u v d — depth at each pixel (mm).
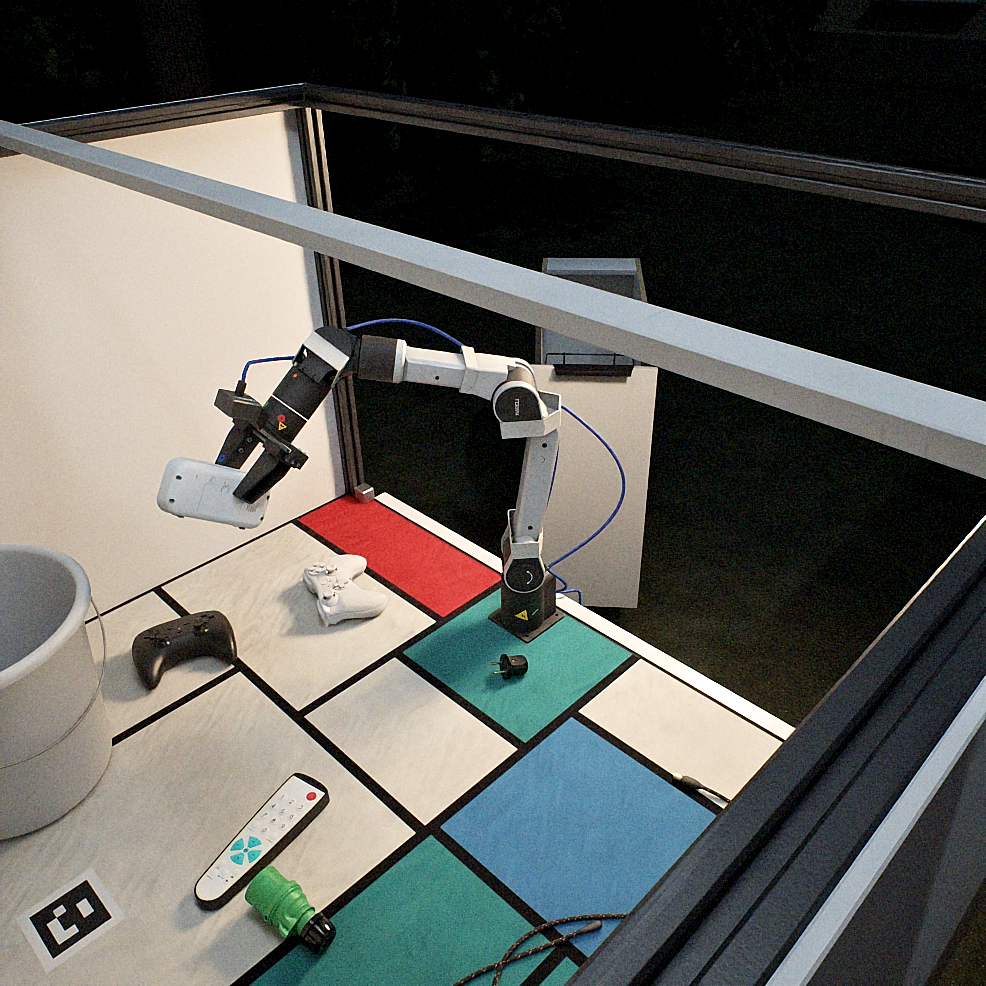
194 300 1355
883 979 327
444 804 1108
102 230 1216
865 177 788
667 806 1098
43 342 1215
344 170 7245
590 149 990
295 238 612
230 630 1341
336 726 1223
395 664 1326
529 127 1041
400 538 1605
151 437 1389
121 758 1182
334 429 1658
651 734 1198
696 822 1077
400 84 7095
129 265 1261
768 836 210
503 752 1178
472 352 1169
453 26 6026
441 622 1405
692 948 189
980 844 469
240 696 1276
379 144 7208
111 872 1035
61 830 1086
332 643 1369
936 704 239
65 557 1106
